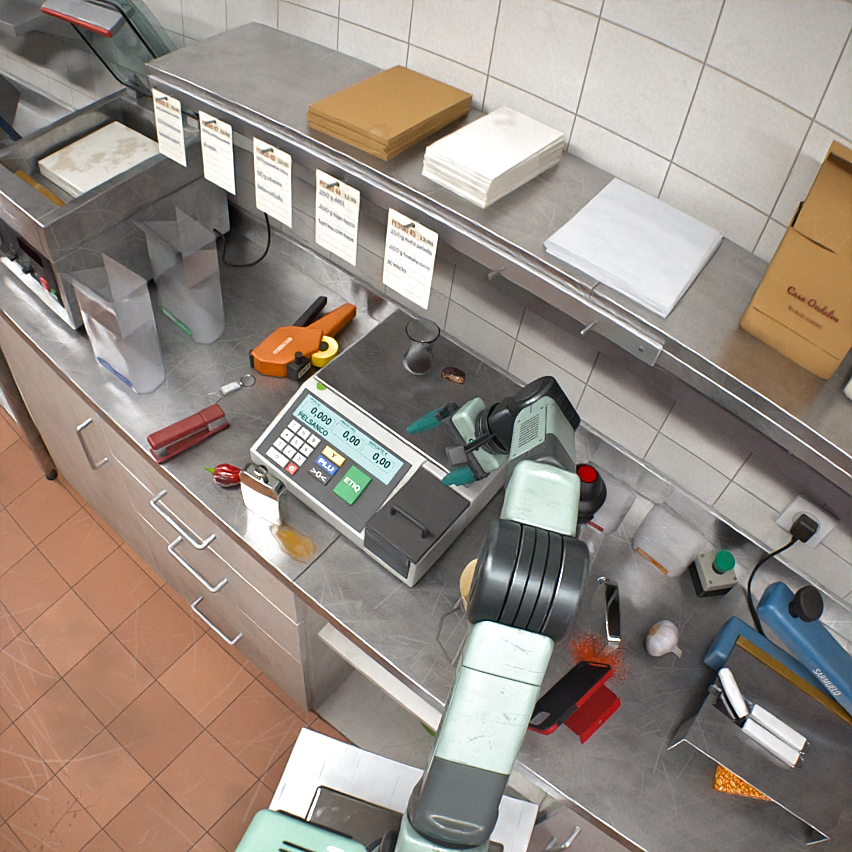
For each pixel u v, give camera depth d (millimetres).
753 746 940
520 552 617
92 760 1690
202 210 1497
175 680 1863
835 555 1063
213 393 1337
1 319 1495
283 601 1233
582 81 892
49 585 1983
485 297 1271
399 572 1118
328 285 1533
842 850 891
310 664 1470
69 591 1981
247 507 1198
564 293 810
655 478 1236
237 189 1561
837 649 927
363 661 1336
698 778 969
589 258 804
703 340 758
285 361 1349
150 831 1598
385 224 1290
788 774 911
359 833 835
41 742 1694
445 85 1004
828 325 696
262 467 1098
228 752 1759
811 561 1108
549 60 902
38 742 1693
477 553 1185
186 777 1702
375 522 1089
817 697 989
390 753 1695
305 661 1449
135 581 2030
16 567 2002
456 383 1245
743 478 1116
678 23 752
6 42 1880
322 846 457
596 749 994
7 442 2274
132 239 1377
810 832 911
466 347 1373
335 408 1218
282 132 964
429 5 961
